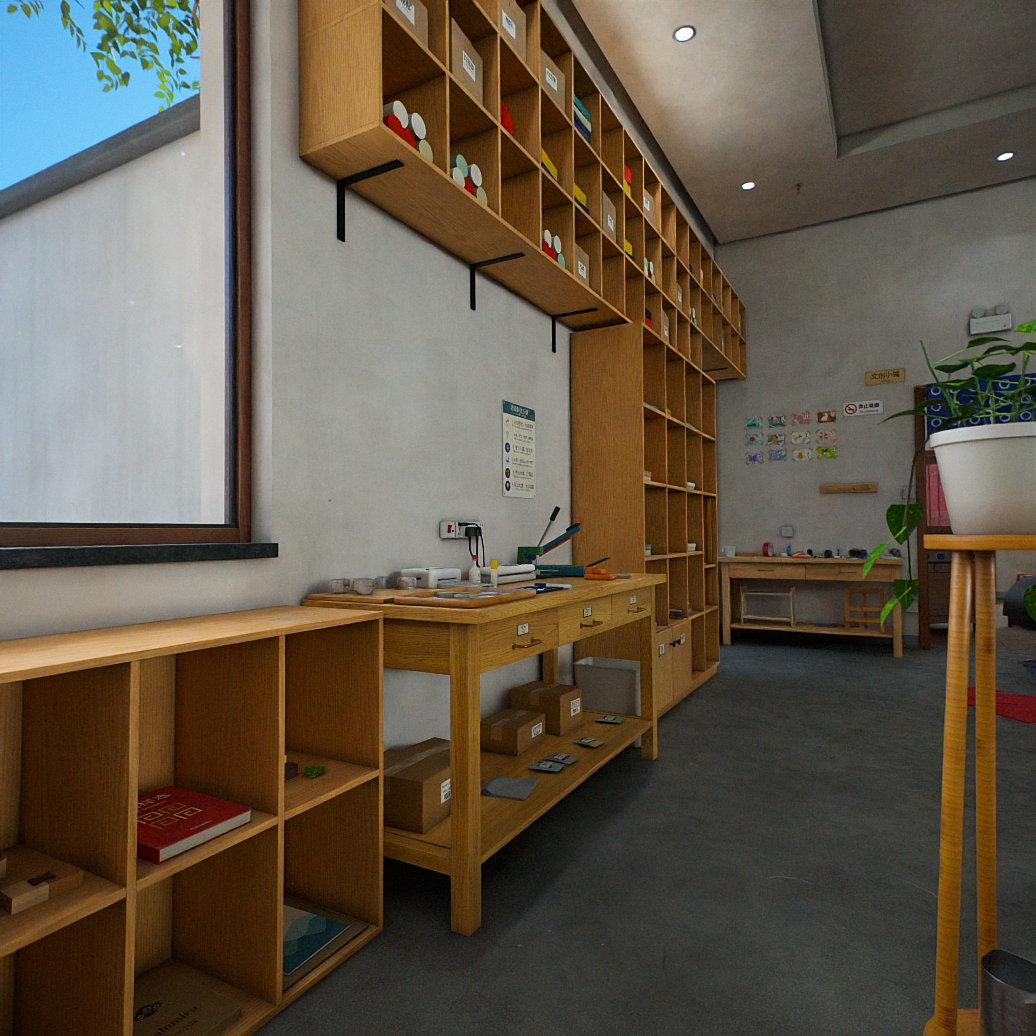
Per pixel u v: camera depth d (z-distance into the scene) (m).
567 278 2.904
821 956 1.581
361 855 1.705
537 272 2.835
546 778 2.244
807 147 4.810
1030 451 0.911
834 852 2.085
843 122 4.776
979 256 5.493
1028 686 4.287
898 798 2.502
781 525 6.181
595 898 1.827
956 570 0.960
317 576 1.992
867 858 2.047
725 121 4.494
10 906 1.063
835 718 3.561
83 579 1.424
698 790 2.579
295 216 1.948
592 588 2.256
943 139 4.744
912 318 5.710
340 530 2.077
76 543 1.489
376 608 1.790
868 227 5.887
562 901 1.813
